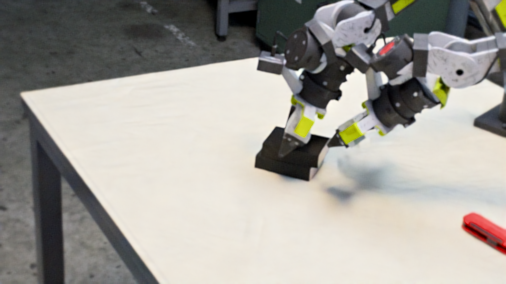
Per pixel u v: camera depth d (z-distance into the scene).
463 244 1.344
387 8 1.414
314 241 1.318
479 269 1.287
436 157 1.595
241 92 1.782
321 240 1.322
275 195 1.429
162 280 1.203
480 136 1.688
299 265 1.260
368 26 1.405
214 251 1.274
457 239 1.355
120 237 1.314
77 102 1.680
